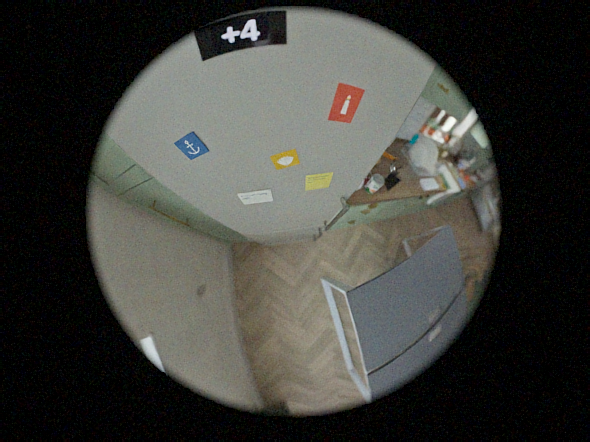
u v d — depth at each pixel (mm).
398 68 76
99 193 147
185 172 219
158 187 292
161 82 58
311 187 372
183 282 585
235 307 1114
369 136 209
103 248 149
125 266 239
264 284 1264
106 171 133
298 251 1417
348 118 169
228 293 1074
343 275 1299
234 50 63
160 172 191
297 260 1376
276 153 233
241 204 405
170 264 525
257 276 1298
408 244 1408
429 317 450
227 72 86
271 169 275
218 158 213
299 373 786
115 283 161
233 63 78
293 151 231
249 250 1414
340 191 422
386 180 682
